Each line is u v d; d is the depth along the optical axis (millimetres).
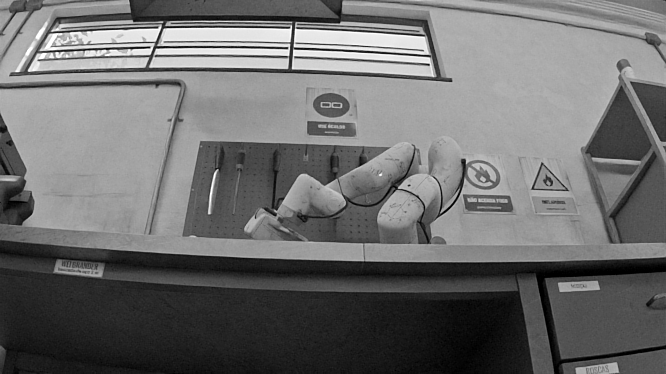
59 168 1843
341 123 2076
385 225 1314
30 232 863
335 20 2090
